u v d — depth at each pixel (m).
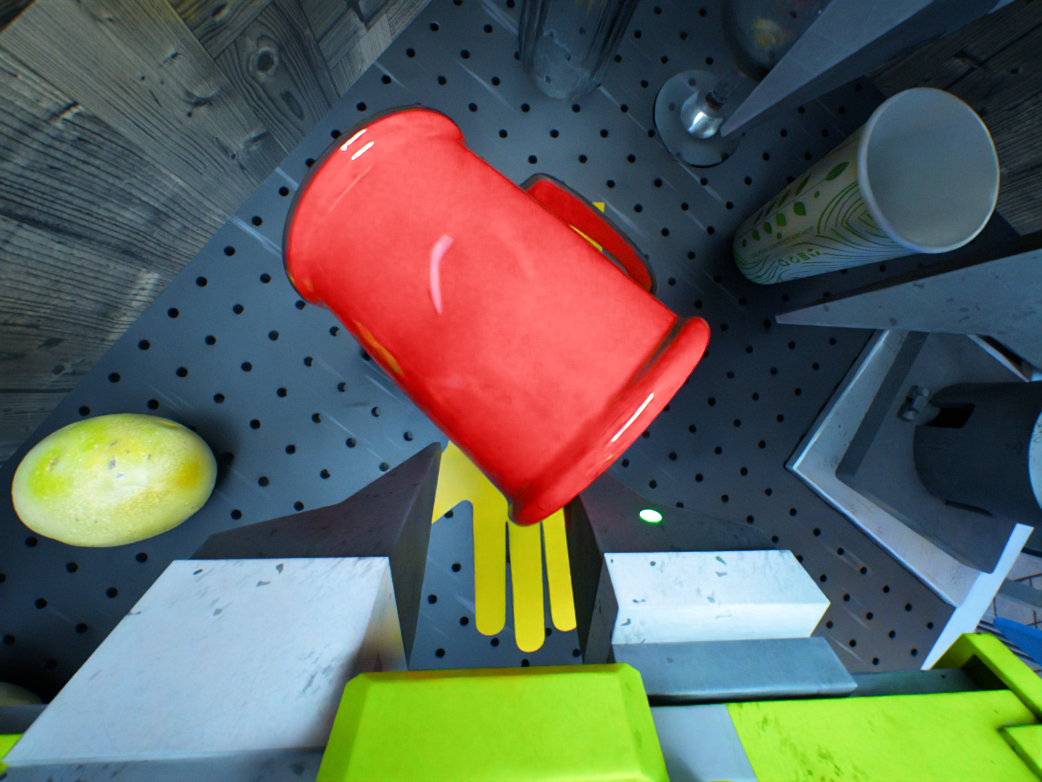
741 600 0.068
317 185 0.109
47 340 0.198
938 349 0.289
